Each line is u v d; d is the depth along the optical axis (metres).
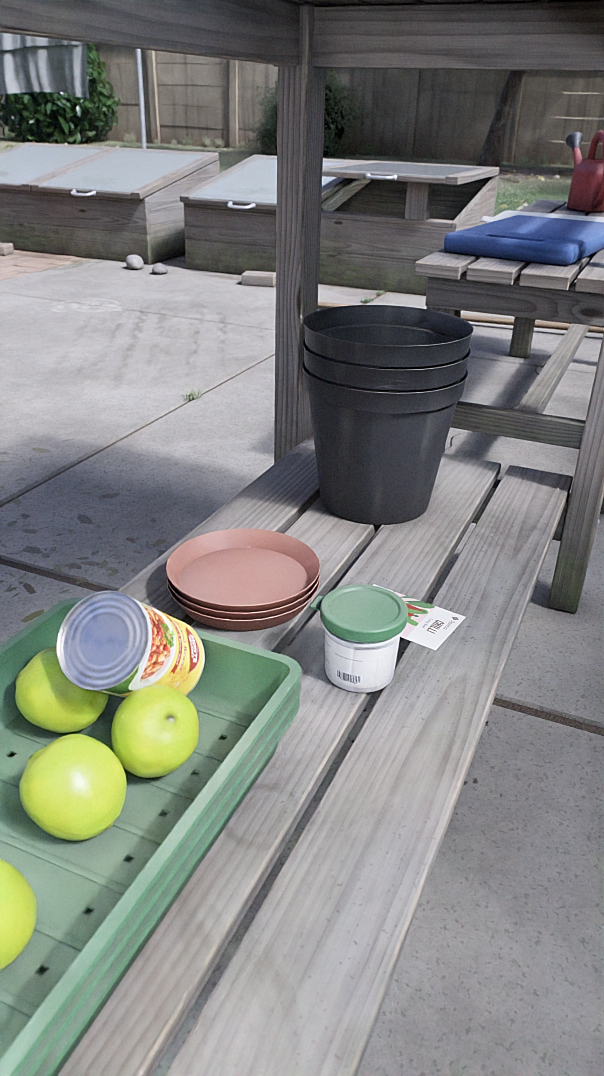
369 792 0.651
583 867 0.837
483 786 0.934
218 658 0.682
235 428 1.936
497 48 0.984
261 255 3.557
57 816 0.526
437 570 0.967
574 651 1.170
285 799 0.642
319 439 1.047
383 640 0.725
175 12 0.806
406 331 1.106
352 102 11.399
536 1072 0.658
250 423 1.969
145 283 3.427
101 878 0.532
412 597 0.911
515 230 1.534
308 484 1.175
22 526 1.468
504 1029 0.688
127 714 0.581
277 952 0.526
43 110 12.572
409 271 3.324
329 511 1.098
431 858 0.596
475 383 2.301
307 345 1.002
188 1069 0.462
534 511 1.114
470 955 0.747
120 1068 0.461
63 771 0.530
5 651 0.661
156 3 0.777
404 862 0.592
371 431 0.984
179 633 0.640
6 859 0.544
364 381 0.948
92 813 0.531
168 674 0.624
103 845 0.556
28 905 0.465
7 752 0.633
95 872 0.537
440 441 1.030
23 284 3.344
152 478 1.669
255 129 12.153
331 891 0.568
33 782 0.530
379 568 0.967
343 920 0.548
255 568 0.918
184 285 3.411
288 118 1.105
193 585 0.882
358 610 0.750
